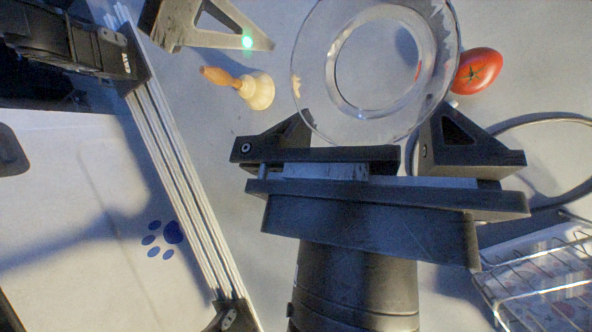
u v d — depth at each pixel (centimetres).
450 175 9.5
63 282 63.7
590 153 27.8
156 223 95.4
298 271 8.5
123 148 91.4
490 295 33.2
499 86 29.2
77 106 175.1
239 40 8.7
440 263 5.8
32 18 30.0
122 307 75.1
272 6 36.4
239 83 33.3
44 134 69.1
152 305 84.5
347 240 7.0
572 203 29.6
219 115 45.3
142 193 93.5
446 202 6.0
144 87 49.5
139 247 86.2
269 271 51.4
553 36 26.4
